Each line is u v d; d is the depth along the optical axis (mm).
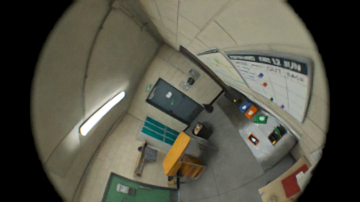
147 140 2737
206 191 1437
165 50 2262
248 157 1233
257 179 823
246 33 219
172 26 671
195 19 363
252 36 207
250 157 1198
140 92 2877
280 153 402
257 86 515
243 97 1150
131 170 1785
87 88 602
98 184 943
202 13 275
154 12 495
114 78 1112
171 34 982
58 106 271
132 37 837
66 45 160
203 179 1742
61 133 332
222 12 199
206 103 3221
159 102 3294
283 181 260
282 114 407
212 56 799
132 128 2907
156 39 1603
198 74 2672
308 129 143
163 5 337
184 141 1760
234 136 1794
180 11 346
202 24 377
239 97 1223
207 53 822
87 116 784
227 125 2151
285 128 434
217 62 857
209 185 1502
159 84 2950
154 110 3264
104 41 476
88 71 506
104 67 723
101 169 1260
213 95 3069
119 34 588
